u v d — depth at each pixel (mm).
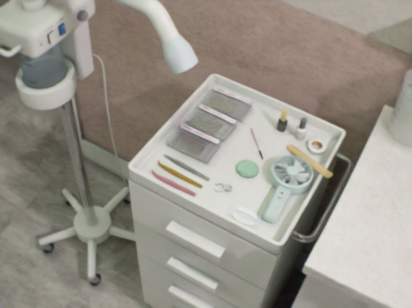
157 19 850
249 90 1292
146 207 1191
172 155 1181
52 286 1788
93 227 1818
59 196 2048
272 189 1130
